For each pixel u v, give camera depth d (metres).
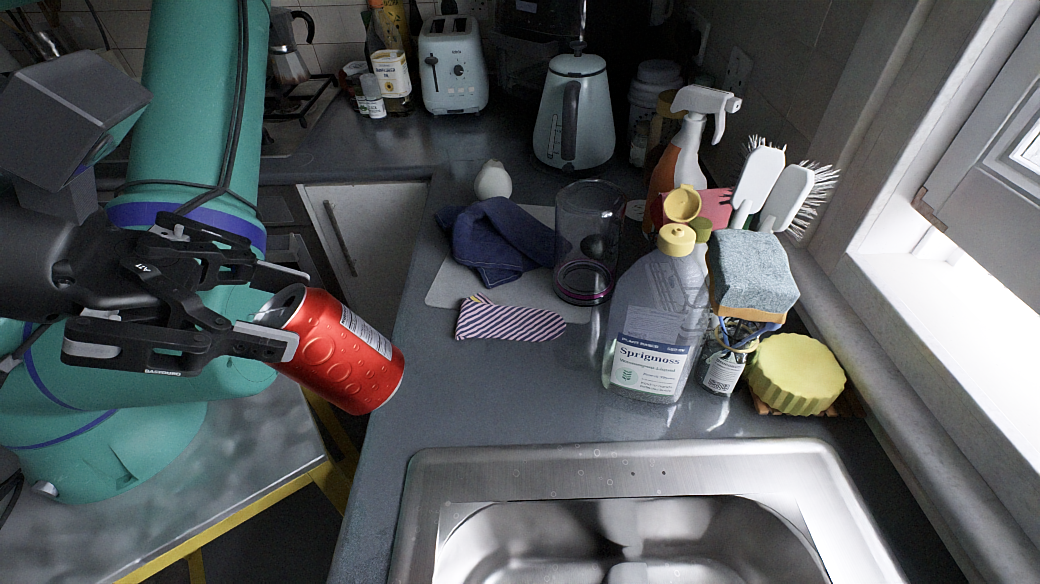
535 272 0.765
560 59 0.900
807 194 0.505
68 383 0.455
